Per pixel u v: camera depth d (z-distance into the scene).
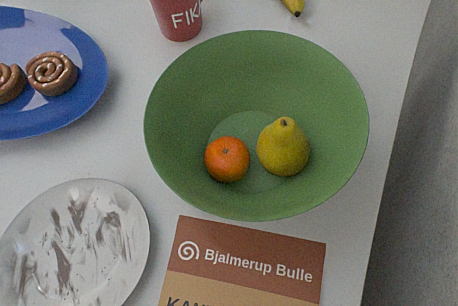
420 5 0.575
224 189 0.442
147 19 0.615
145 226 0.433
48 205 0.461
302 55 0.445
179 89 0.452
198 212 0.451
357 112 0.395
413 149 0.662
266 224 0.437
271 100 0.494
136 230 0.436
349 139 0.394
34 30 0.602
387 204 0.709
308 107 0.464
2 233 0.461
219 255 0.419
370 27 0.566
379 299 0.588
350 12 0.584
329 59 0.424
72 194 0.465
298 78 0.463
